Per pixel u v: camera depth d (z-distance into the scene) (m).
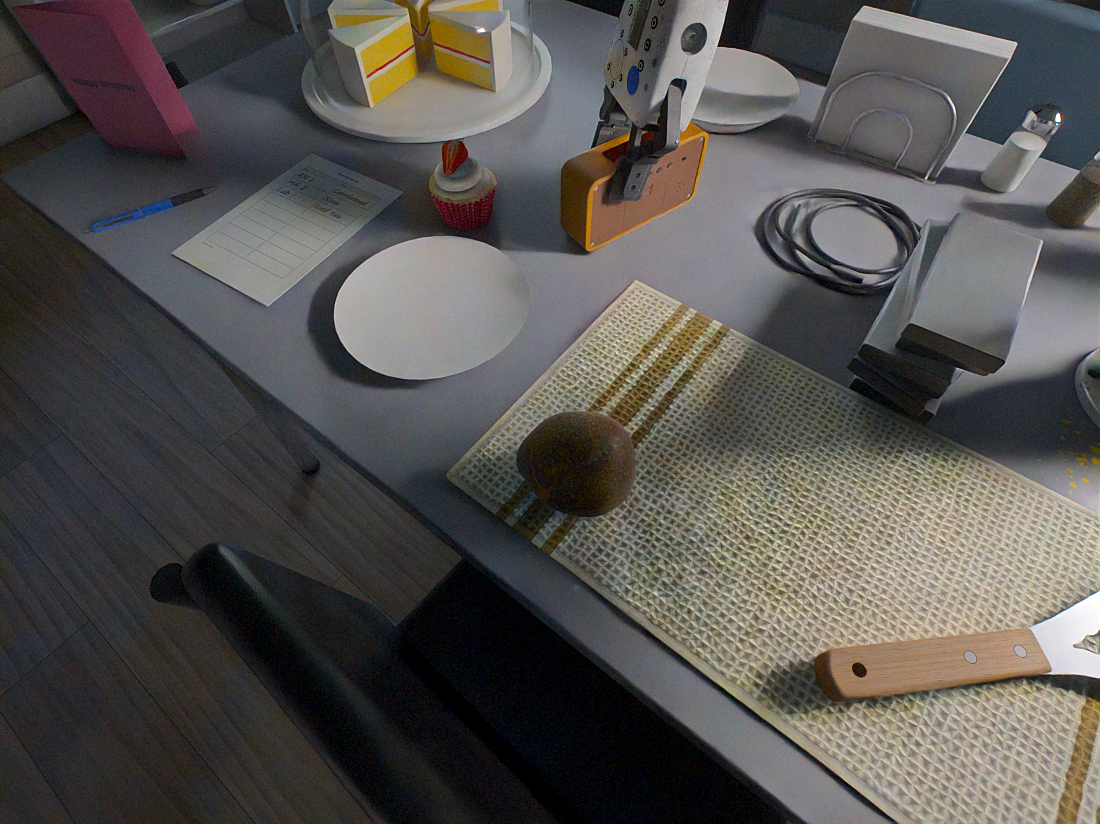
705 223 0.605
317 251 0.587
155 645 1.086
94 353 1.476
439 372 0.489
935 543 0.411
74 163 0.676
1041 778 0.333
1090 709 0.352
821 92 0.742
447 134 0.673
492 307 0.541
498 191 0.638
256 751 0.989
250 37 2.296
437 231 0.603
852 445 0.455
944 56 0.558
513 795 0.346
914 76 0.583
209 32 2.296
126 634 1.097
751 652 0.372
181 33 2.223
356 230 0.603
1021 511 0.423
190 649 1.081
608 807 0.549
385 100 0.723
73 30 0.573
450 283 0.558
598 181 0.516
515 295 0.540
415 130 0.677
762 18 0.856
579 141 0.689
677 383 0.490
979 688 0.359
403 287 0.556
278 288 0.558
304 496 1.250
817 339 0.518
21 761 0.985
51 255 1.679
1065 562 0.402
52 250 1.691
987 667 0.346
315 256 0.583
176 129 0.701
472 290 0.553
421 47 0.758
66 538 1.204
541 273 0.567
